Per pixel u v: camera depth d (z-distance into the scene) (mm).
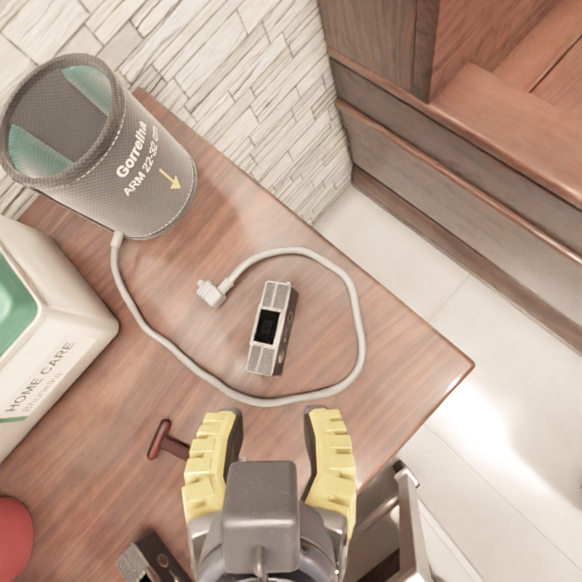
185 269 412
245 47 574
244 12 535
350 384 345
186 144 449
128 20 436
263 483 124
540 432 910
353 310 353
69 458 397
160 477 369
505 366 960
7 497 399
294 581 123
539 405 923
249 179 418
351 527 167
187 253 416
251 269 394
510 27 644
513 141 568
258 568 108
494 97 590
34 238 422
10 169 320
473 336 993
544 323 926
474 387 966
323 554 133
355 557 753
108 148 311
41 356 349
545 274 783
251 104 660
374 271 1093
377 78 652
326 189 1075
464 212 828
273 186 876
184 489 167
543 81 700
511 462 911
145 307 414
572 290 755
